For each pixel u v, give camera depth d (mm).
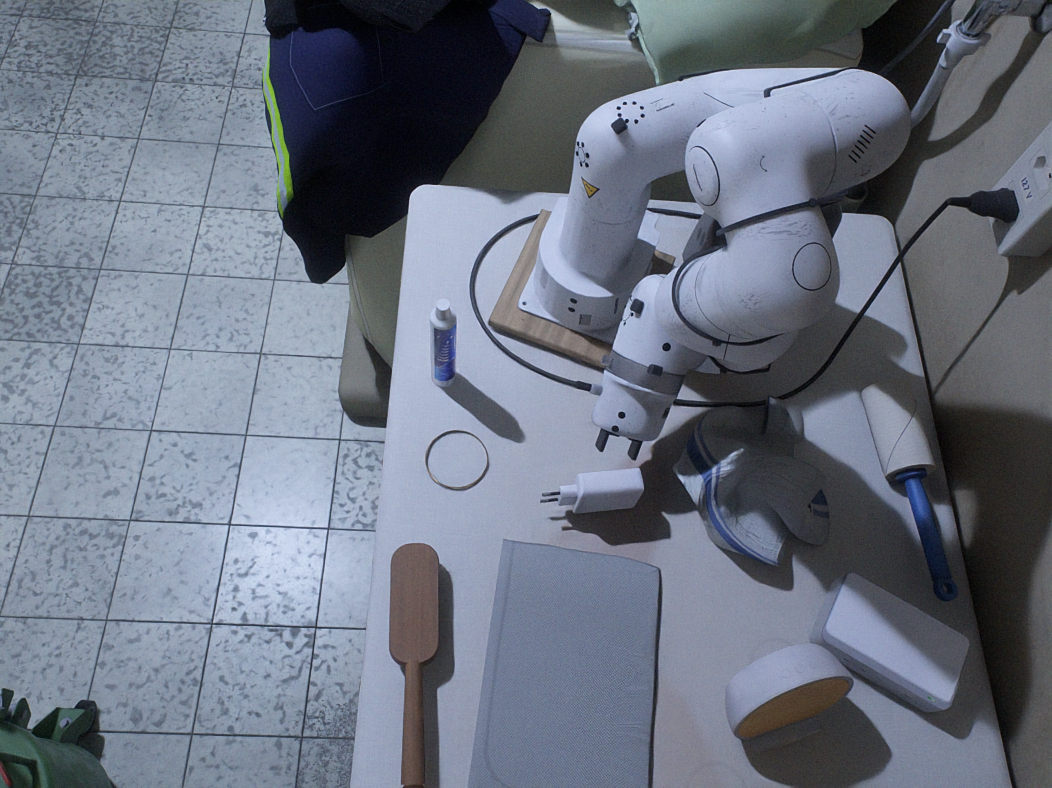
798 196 576
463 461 916
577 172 805
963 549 948
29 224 1987
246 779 1513
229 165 2110
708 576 881
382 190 1196
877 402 944
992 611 891
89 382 1825
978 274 947
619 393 829
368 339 1761
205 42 2286
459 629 837
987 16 850
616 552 885
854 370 1006
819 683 744
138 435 1781
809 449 956
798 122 581
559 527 892
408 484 900
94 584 1640
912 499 907
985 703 847
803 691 747
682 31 922
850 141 591
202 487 1742
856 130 591
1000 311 903
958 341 979
